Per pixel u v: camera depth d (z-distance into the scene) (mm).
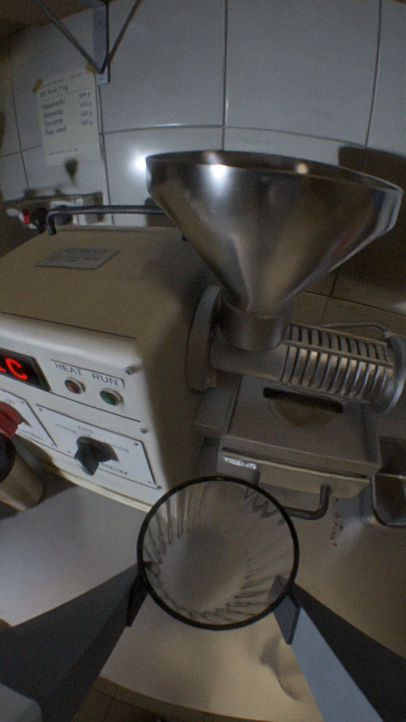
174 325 184
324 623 59
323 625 58
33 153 404
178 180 114
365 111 245
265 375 243
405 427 497
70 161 404
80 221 448
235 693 201
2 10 137
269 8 179
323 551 343
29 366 185
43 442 311
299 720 159
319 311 479
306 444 249
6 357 189
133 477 275
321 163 191
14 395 238
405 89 201
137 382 163
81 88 307
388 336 254
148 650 246
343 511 387
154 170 125
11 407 263
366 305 442
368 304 436
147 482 273
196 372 231
